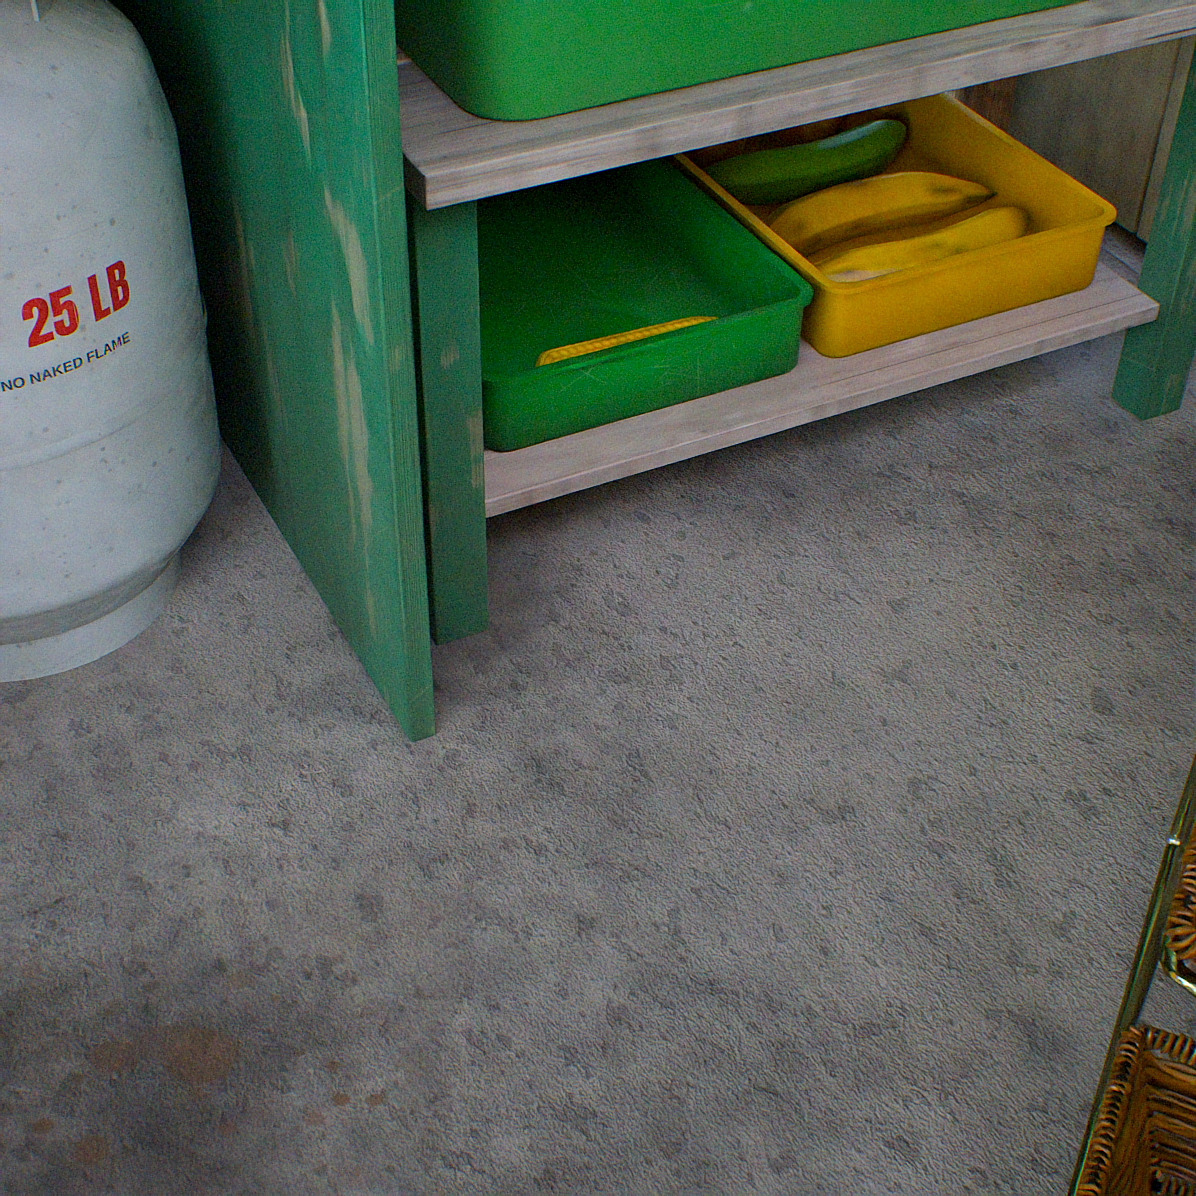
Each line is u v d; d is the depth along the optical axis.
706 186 1.433
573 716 1.228
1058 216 1.461
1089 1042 1.034
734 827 1.154
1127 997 1.049
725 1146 0.981
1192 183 1.361
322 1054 1.023
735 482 1.425
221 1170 0.967
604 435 1.290
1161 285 1.423
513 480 1.249
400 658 1.167
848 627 1.298
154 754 1.197
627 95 1.060
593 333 1.384
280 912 1.099
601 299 1.421
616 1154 0.977
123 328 1.096
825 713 1.232
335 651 1.274
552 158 1.025
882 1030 1.039
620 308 1.411
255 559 1.348
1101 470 1.442
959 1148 0.982
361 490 1.133
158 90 1.107
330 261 1.048
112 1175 0.964
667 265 1.460
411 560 1.109
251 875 1.120
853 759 1.200
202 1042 1.028
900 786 1.182
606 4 1.017
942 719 1.229
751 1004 1.051
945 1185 0.965
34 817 1.154
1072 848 1.143
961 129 1.540
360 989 1.056
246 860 1.129
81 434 1.106
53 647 1.237
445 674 1.257
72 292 1.053
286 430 1.261
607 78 1.047
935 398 1.515
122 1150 0.975
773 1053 1.026
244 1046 1.026
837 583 1.335
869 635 1.292
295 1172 0.967
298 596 1.317
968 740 1.214
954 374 1.369
